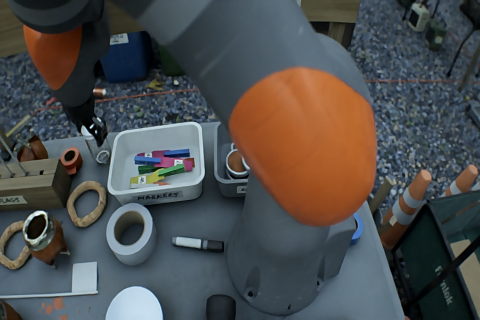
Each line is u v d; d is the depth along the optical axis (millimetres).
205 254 657
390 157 1847
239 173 753
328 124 261
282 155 273
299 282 533
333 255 581
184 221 703
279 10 238
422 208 999
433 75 2462
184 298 596
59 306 559
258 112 261
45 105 2069
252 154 289
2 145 780
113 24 606
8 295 556
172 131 794
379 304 590
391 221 1036
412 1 3289
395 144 1919
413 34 2907
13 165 671
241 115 269
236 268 596
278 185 296
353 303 594
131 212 660
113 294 589
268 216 474
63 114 2009
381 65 2459
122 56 2054
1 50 578
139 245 609
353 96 285
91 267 617
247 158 302
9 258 608
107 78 2169
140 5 219
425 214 1006
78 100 554
